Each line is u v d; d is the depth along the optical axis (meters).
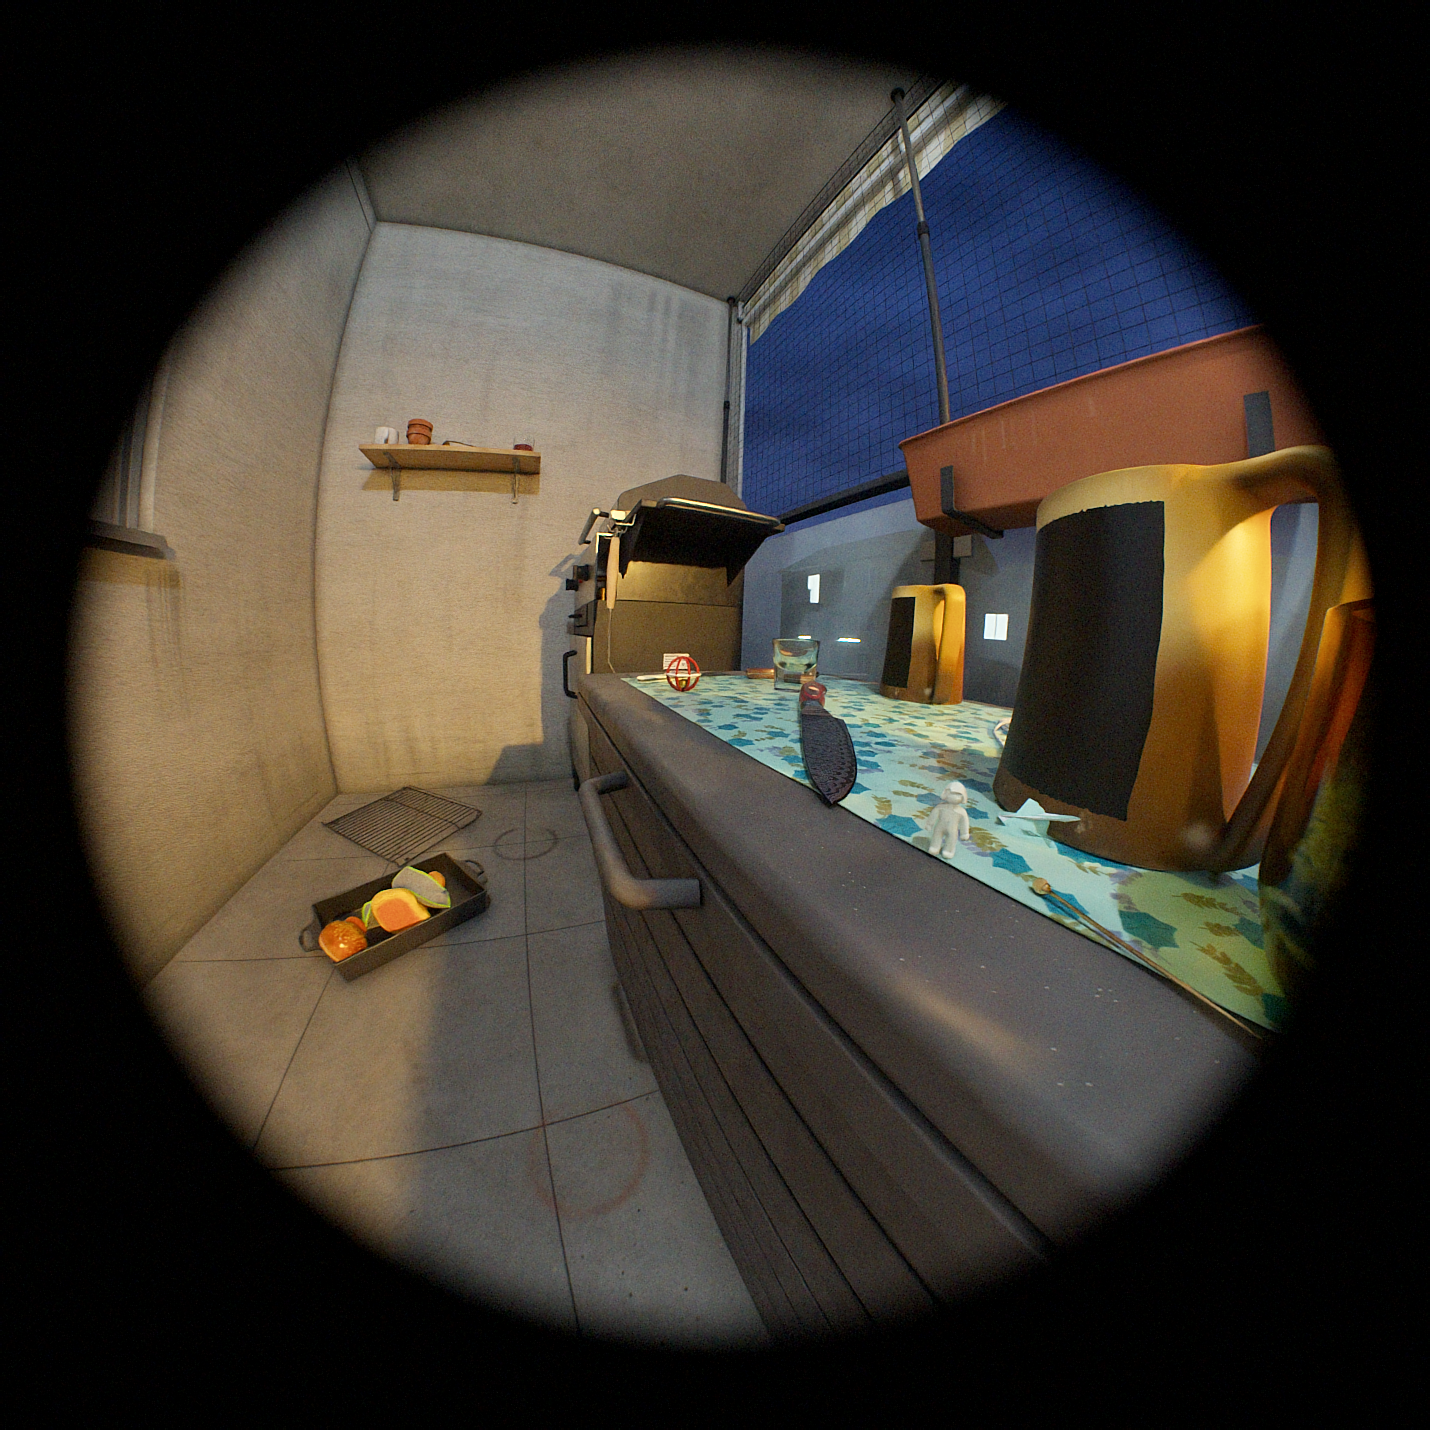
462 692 1.295
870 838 0.125
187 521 0.423
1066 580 0.111
